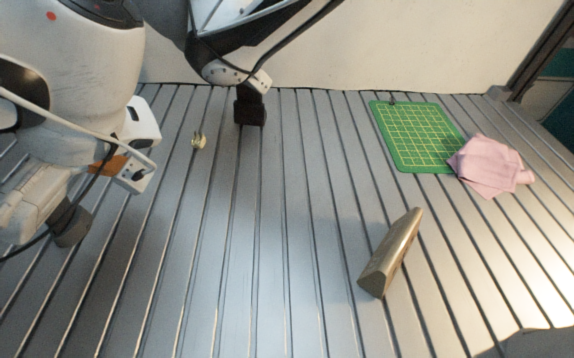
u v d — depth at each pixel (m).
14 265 0.441
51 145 0.246
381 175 0.622
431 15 0.724
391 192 0.590
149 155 0.642
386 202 0.570
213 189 0.568
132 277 0.438
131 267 0.461
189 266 0.455
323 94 0.845
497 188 0.611
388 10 0.710
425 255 0.504
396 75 0.849
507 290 0.457
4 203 0.245
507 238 0.527
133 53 0.203
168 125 0.702
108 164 0.323
